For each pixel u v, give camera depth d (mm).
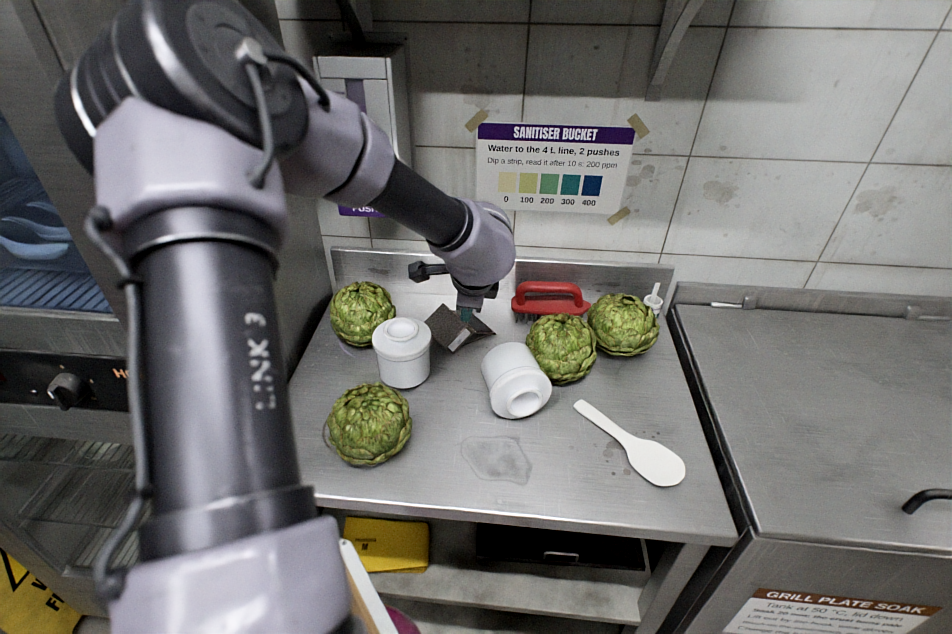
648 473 751
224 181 252
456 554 1023
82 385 671
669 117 852
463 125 897
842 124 830
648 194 941
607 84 830
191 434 222
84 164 286
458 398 873
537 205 975
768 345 953
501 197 972
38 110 442
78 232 521
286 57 302
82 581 1141
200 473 217
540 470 760
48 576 1143
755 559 708
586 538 1043
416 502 719
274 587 199
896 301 1002
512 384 781
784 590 754
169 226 245
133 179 242
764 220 948
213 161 252
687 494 728
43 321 612
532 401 811
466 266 610
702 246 996
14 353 656
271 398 246
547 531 1055
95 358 645
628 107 849
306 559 215
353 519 1055
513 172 938
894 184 882
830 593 745
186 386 228
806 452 764
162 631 186
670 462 763
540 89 846
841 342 959
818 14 741
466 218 563
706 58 792
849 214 924
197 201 248
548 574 992
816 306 1029
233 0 302
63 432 762
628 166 909
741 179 905
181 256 247
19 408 734
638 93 834
